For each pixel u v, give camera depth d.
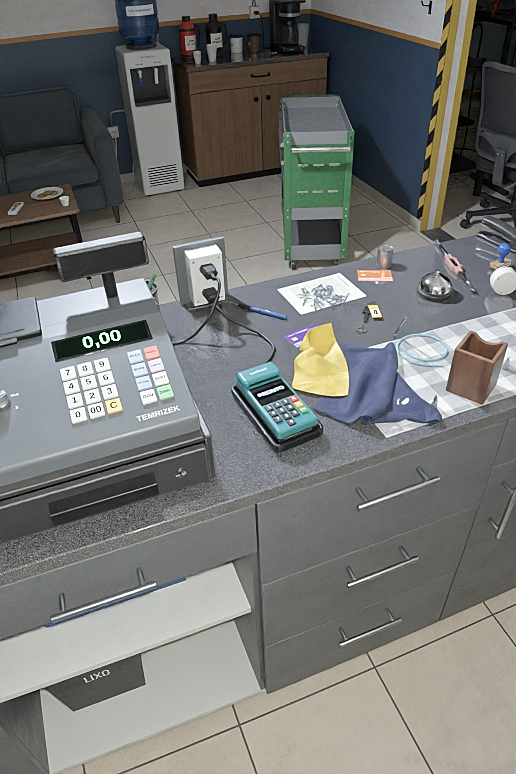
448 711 1.527
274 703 1.559
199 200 4.211
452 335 1.265
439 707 1.536
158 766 1.445
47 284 3.339
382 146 3.867
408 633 1.575
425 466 1.094
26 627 0.942
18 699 1.274
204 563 1.017
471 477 1.185
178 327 1.319
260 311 1.349
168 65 3.791
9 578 0.853
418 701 1.550
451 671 1.609
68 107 3.819
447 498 1.200
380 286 1.433
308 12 4.257
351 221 3.868
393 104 3.622
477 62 3.744
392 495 1.033
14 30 3.660
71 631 1.232
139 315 0.994
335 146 2.791
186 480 0.927
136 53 3.677
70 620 1.252
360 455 1.004
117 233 3.828
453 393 1.117
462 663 1.625
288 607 1.228
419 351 1.223
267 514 0.998
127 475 0.872
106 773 1.434
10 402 0.874
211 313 1.246
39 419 0.866
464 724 1.500
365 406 1.082
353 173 4.324
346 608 1.335
